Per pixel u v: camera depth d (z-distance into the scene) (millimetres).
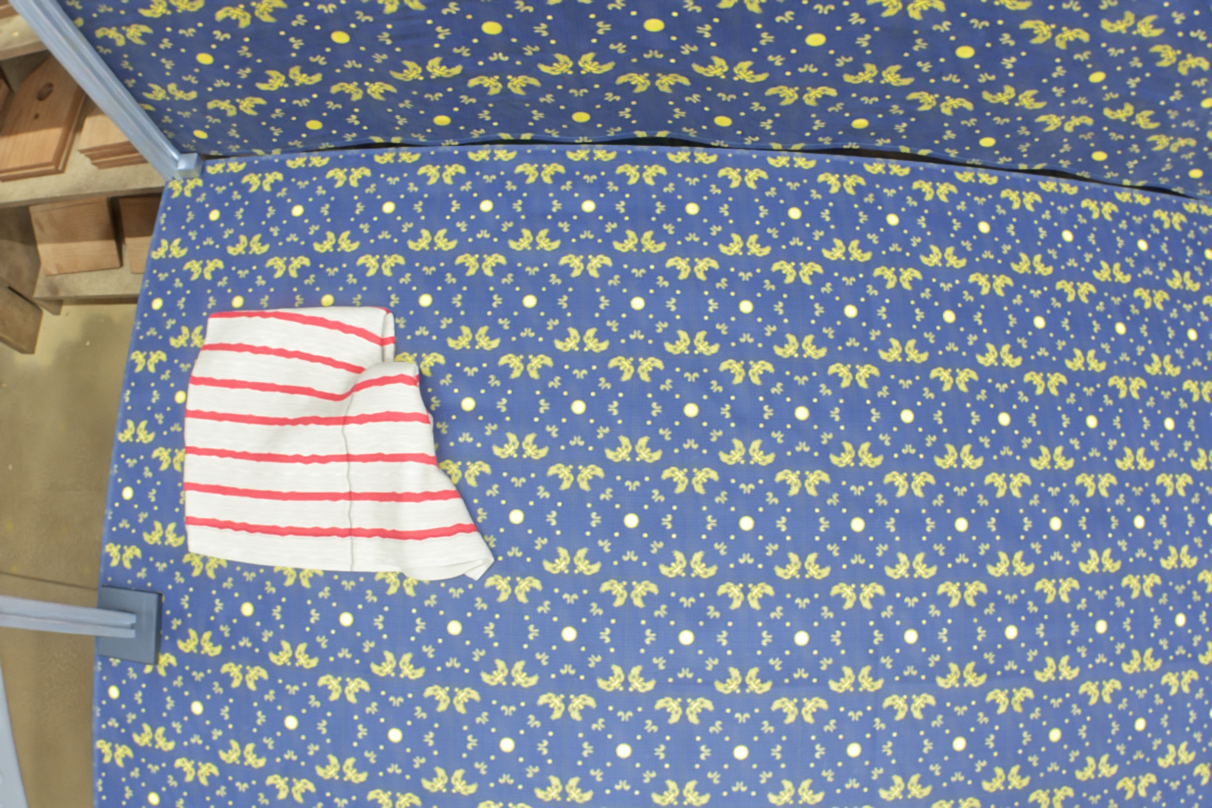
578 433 676
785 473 665
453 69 638
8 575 1350
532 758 616
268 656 636
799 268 706
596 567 650
